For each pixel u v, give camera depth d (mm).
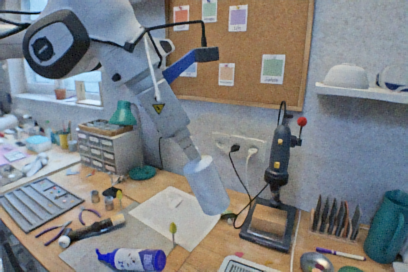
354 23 580
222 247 605
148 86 329
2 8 1588
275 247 587
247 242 624
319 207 627
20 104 1741
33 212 686
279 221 615
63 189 839
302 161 761
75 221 677
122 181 939
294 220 717
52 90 1629
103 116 1208
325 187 745
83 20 273
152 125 1050
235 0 710
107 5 271
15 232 592
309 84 686
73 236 586
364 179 676
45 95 1695
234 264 472
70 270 498
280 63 698
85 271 499
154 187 888
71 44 270
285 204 769
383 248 505
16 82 1807
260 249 598
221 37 767
